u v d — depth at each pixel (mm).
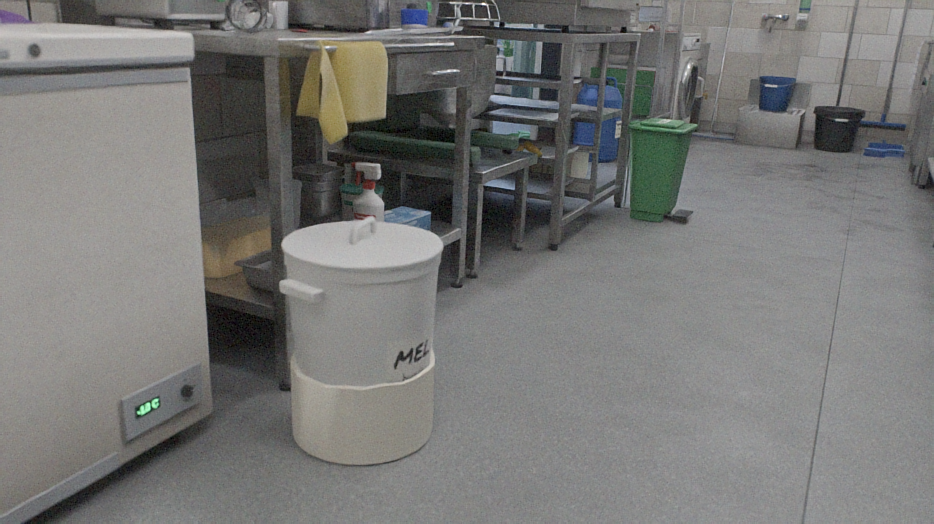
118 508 1454
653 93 5168
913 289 2902
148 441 1553
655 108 5195
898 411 1962
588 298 2656
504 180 3507
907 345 2379
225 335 2230
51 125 1246
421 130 3109
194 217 1556
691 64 5709
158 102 1426
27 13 1857
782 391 2042
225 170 2536
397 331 1557
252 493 1517
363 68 1781
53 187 1269
